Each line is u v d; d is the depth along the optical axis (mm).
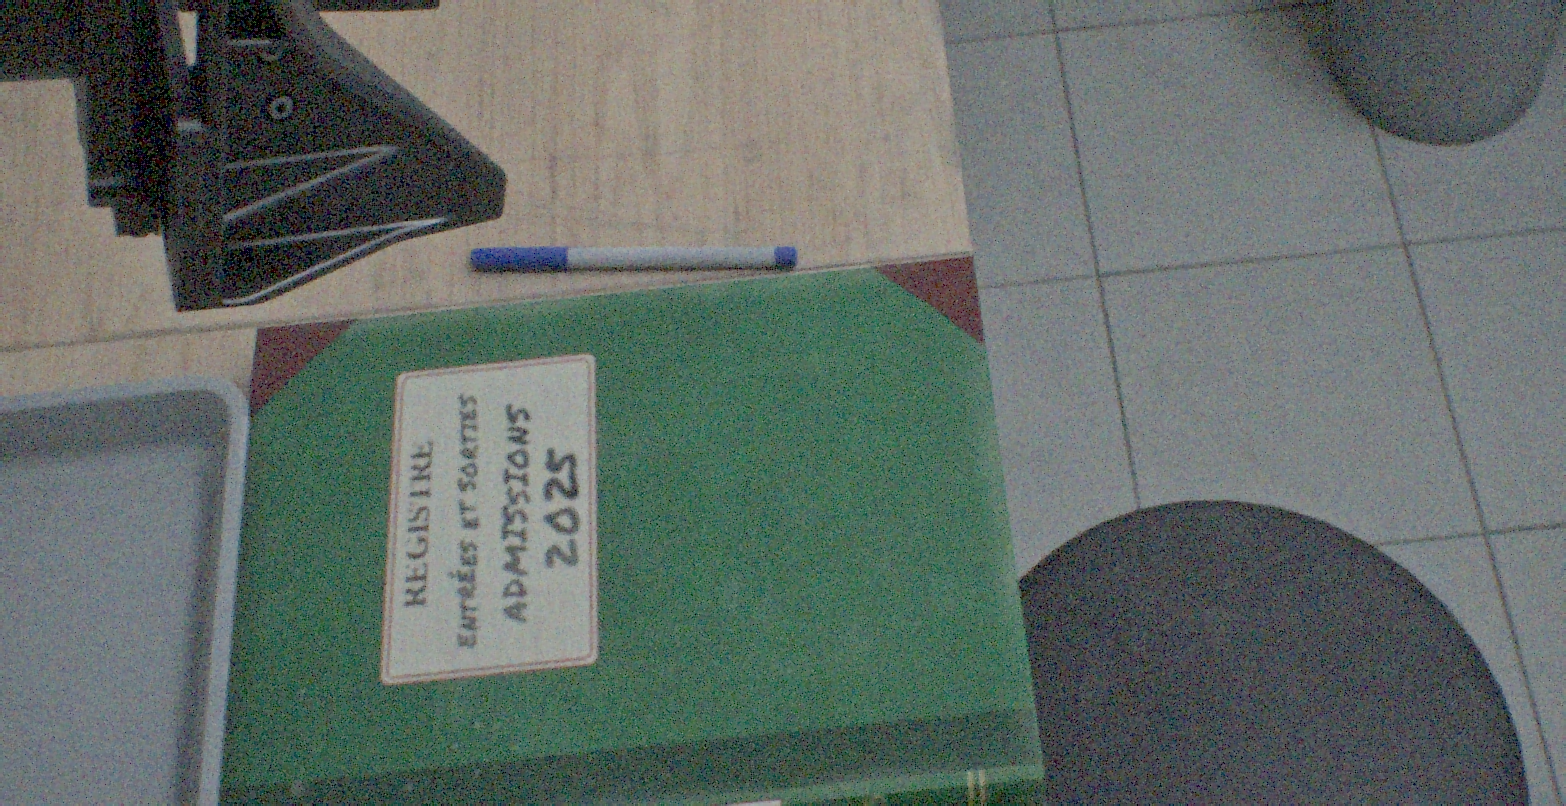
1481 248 2232
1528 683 1956
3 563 939
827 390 940
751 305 969
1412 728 1282
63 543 943
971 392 935
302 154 543
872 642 870
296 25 504
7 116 1093
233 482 921
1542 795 1894
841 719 852
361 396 953
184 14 1126
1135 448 2120
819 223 1023
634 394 945
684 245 1021
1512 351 2158
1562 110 2330
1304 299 2209
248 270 548
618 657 873
